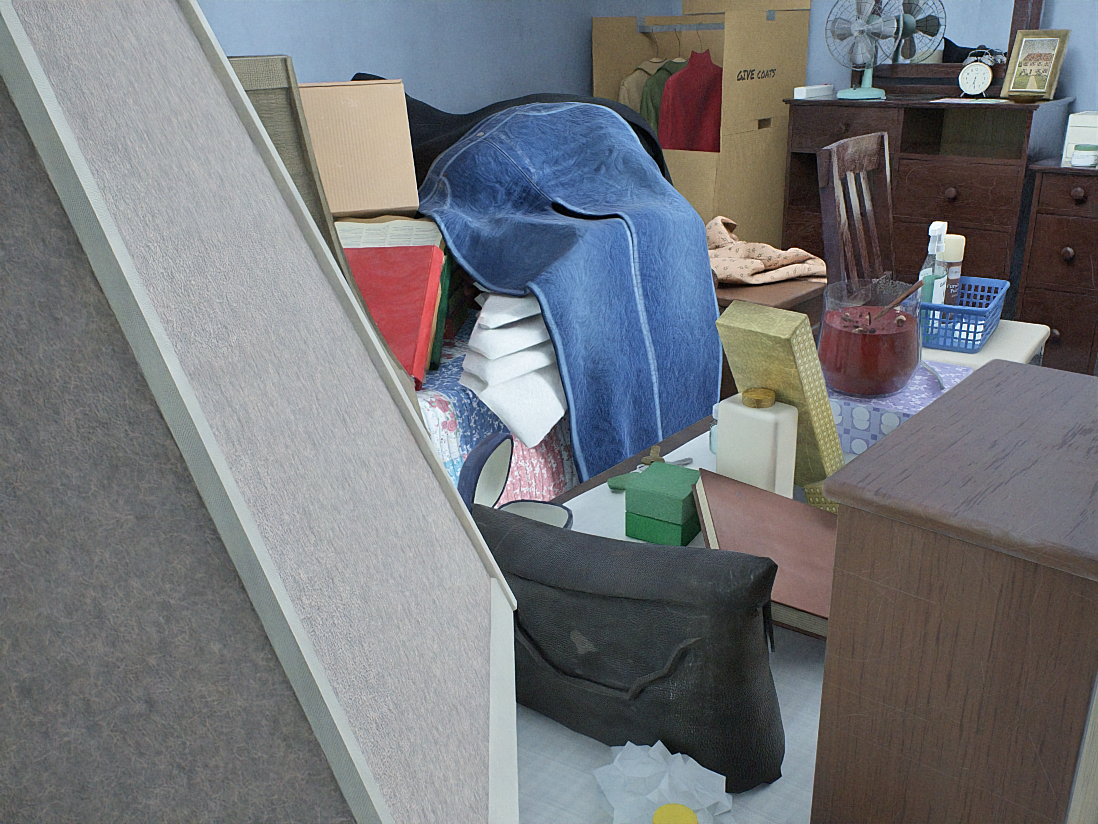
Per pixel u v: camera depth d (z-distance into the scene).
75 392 0.101
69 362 0.101
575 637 0.529
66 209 0.100
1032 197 3.222
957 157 3.224
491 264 1.916
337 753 0.113
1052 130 3.218
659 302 2.000
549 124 2.101
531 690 0.562
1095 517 0.358
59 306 0.101
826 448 0.794
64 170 0.099
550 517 0.778
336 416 0.162
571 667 0.532
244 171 0.161
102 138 0.113
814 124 3.525
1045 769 0.374
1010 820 0.391
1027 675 0.367
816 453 0.792
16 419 0.098
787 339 0.710
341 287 0.190
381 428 0.186
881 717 0.419
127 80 0.127
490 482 0.779
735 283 2.600
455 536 0.214
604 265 1.860
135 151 0.121
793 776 0.522
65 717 0.100
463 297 2.158
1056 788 0.373
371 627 0.141
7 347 0.098
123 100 0.123
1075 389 0.482
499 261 1.917
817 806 0.459
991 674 0.377
